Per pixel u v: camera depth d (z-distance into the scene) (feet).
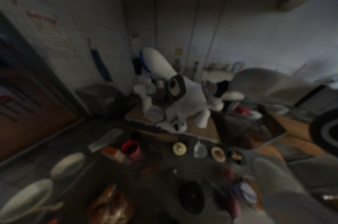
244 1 4.380
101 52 4.969
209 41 5.910
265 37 5.140
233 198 1.276
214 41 5.850
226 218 1.118
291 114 7.008
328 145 0.308
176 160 1.710
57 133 4.051
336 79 5.206
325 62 5.237
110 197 1.028
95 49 4.608
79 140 3.975
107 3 4.540
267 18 4.601
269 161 1.991
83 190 1.116
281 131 2.811
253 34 5.176
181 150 1.729
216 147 2.021
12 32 2.285
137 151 1.547
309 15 4.185
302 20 4.350
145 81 2.098
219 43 5.866
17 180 2.504
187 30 5.740
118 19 5.434
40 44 2.825
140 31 6.285
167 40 6.371
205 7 4.838
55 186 1.091
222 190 1.389
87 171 1.298
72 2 3.284
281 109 6.327
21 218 0.842
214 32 5.525
